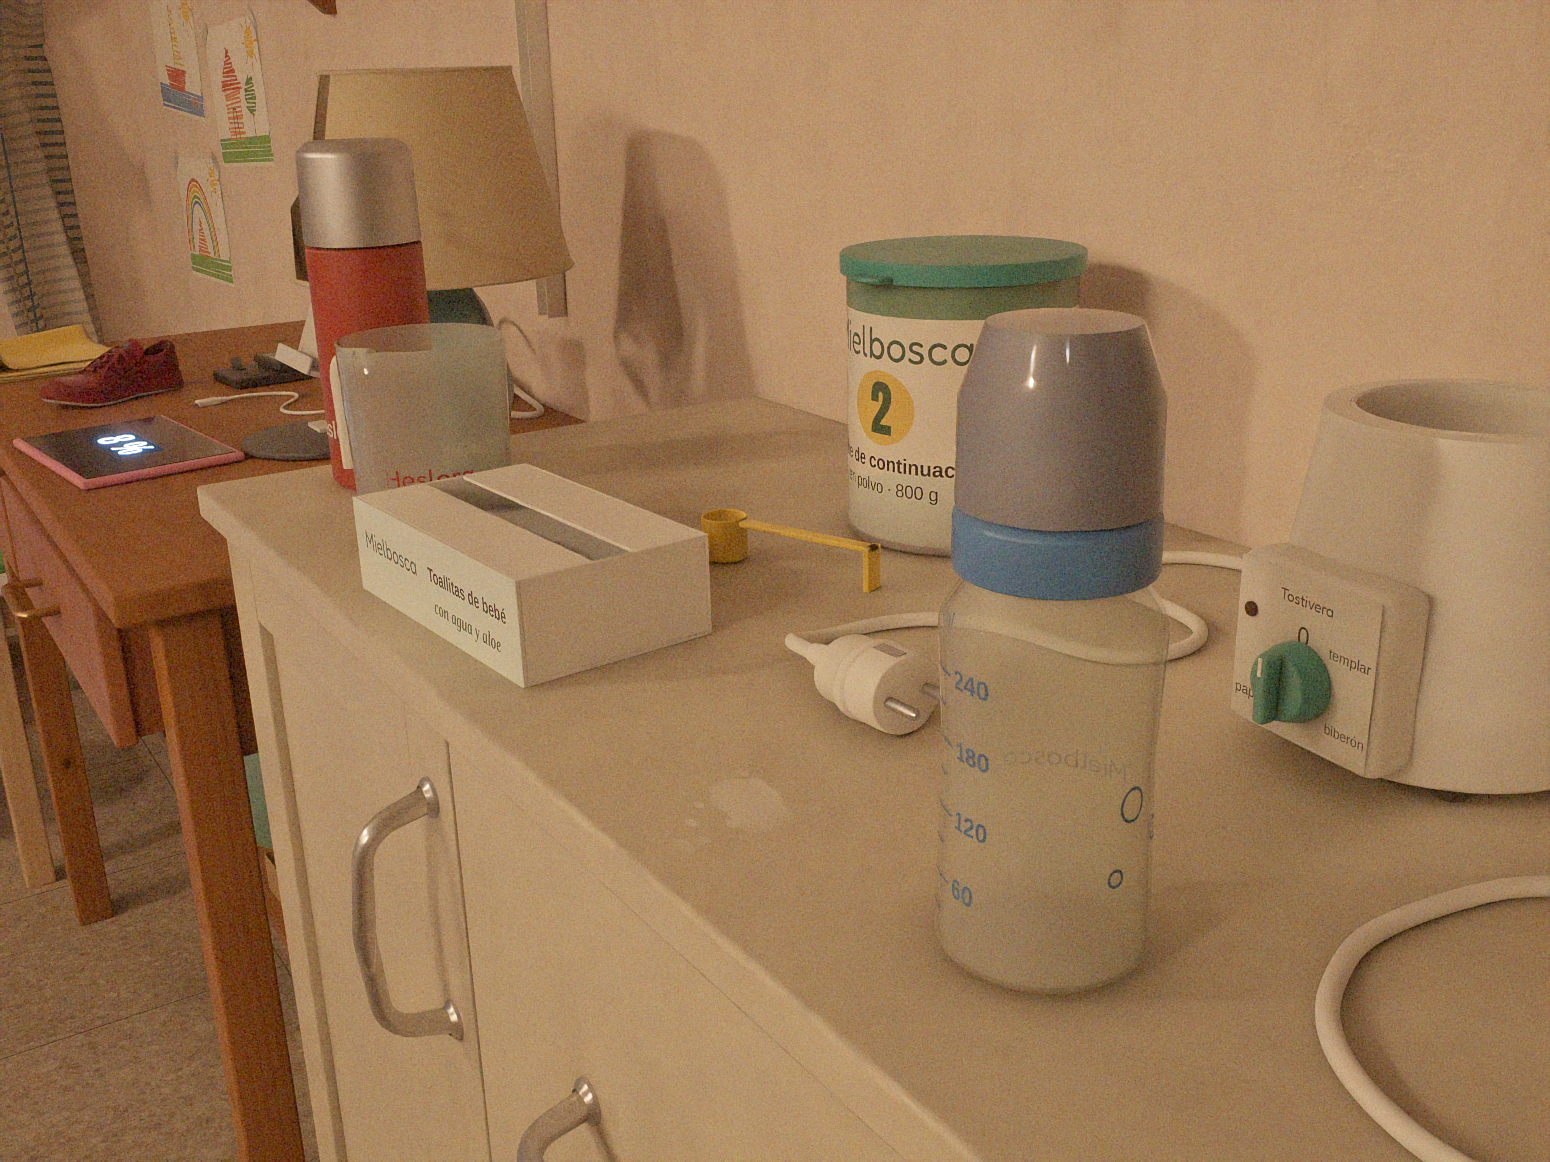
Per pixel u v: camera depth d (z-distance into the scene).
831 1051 0.426
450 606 0.709
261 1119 1.224
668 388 1.352
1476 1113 0.387
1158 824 0.534
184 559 1.110
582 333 1.475
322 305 0.939
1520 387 0.586
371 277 0.928
